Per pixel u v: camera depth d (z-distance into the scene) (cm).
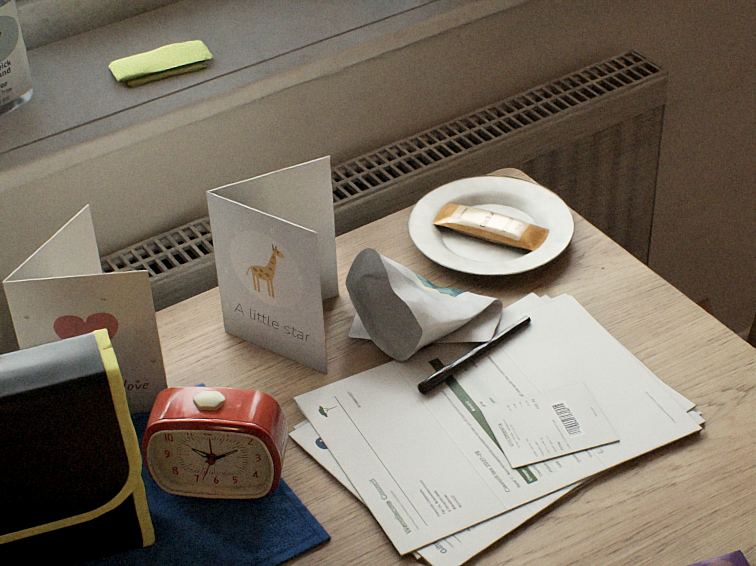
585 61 183.0
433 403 130.9
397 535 119.0
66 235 127.6
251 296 135.2
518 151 169.7
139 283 122.6
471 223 149.0
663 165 203.1
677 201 209.3
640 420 128.2
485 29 170.6
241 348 138.6
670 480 123.5
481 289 144.1
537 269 146.2
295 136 163.0
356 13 162.1
